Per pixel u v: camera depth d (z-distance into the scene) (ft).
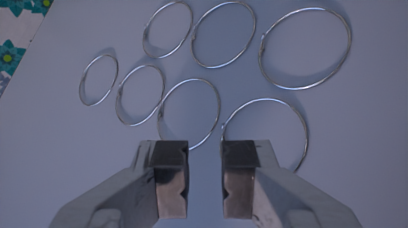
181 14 1.105
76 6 1.633
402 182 0.572
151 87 1.070
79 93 1.309
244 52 0.885
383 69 0.655
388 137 0.609
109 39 1.333
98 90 1.253
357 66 0.688
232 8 0.969
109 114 1.158
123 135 1.072
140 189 0.256
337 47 0.729
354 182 0.617
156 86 1.056
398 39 0.657
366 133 0.634
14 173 1.430
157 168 0.267
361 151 0.628
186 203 0.289
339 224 0.196
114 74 1.225
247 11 0.929
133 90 1.122
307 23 0.797
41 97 1.523
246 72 0.858
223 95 0.878
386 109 0.627
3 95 1.811
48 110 1.439
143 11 1.252
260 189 0.262
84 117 1.248
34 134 1.441
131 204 0.249
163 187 0.276
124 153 1.039
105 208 0.224
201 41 1.001
